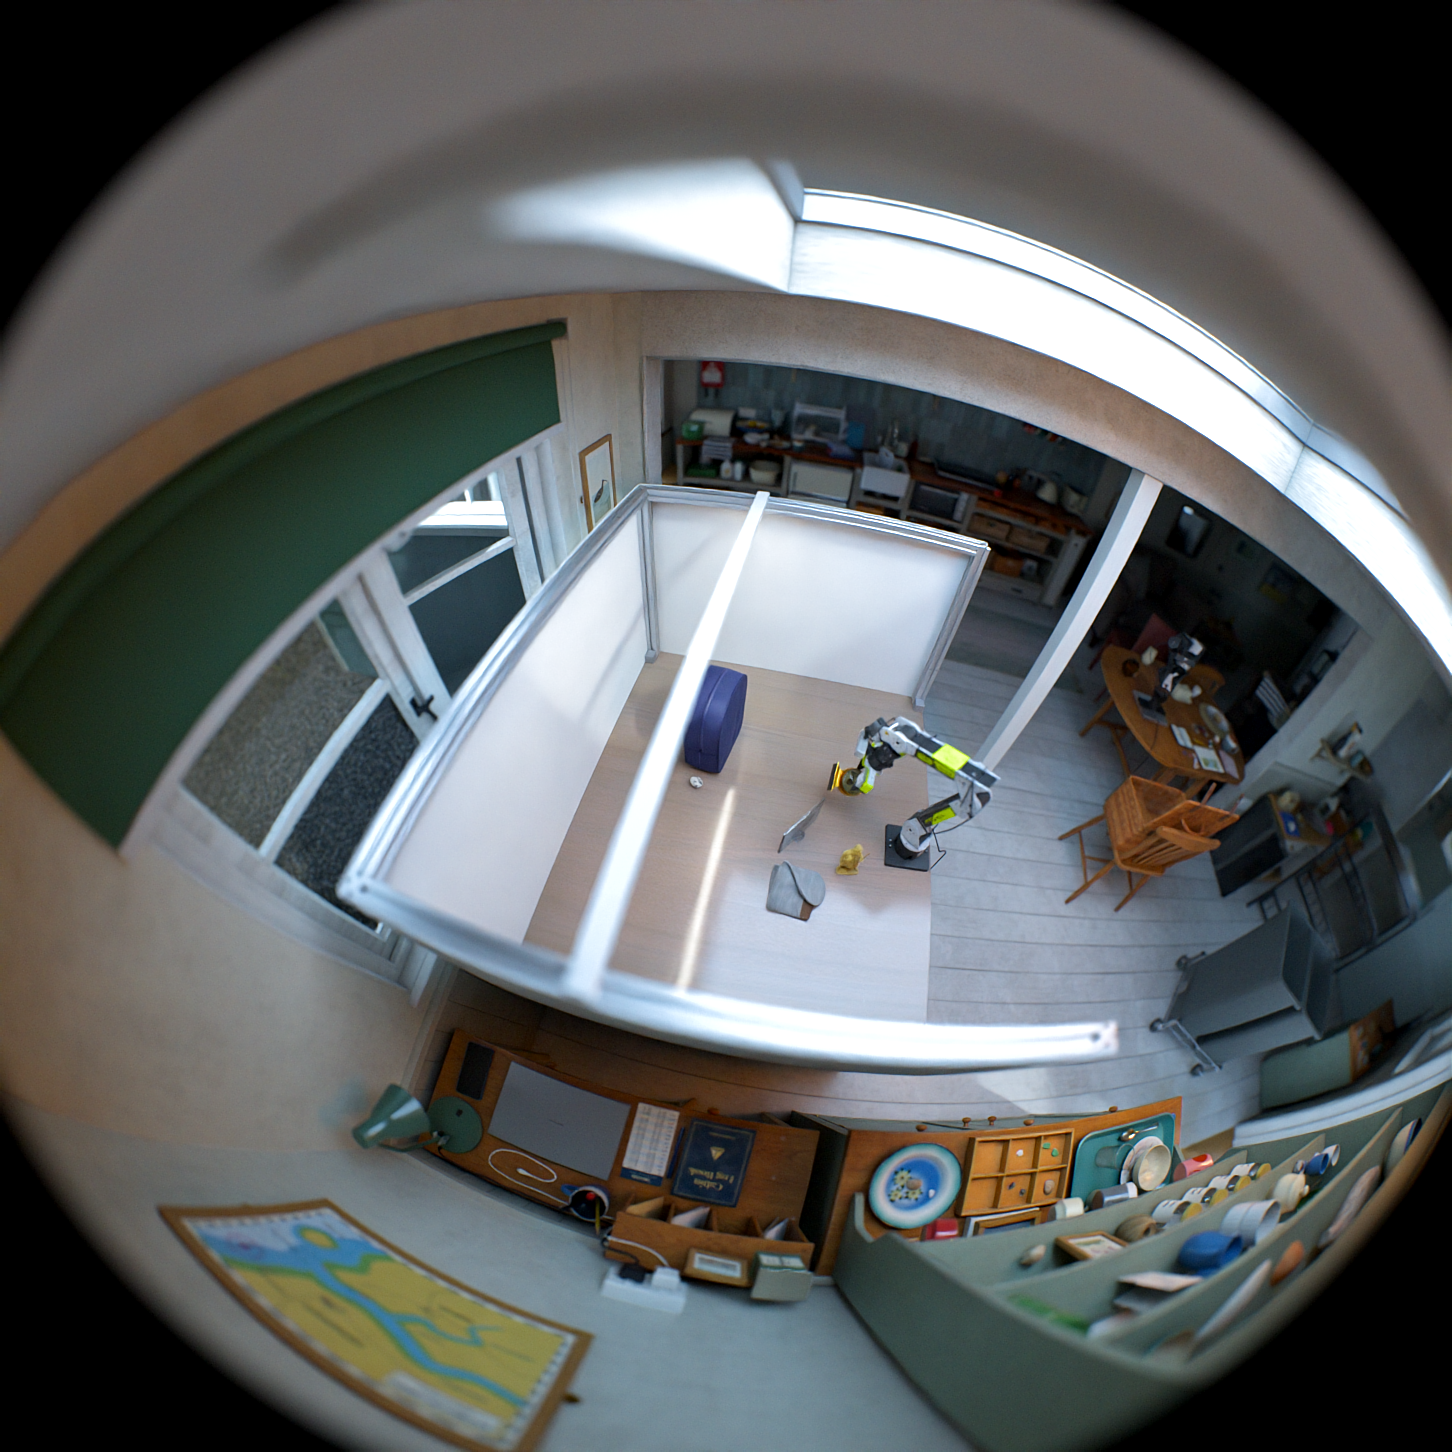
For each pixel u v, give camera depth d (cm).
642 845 59.4
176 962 28.4
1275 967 87.0
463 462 74.1
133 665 23.6
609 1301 37.1
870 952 117.8
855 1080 150.6
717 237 29.0
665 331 109.1
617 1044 158.0
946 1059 42.9
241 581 37.4
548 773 119.6
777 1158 81.4
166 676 28.7
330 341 36.2
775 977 113.2
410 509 65.2
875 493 370.8
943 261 59.9
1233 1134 85.8
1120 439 95.8
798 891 126.9
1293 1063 82.7
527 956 49.7
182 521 26.1
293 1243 15.6
